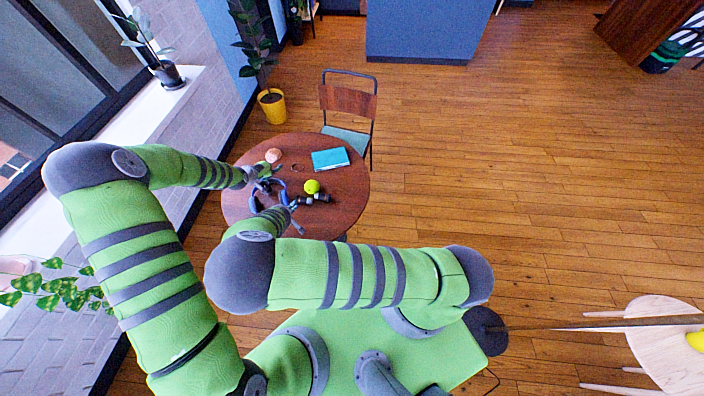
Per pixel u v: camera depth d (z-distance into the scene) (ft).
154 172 1.211
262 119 8.041
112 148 1.015
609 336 4.451
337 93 4.852
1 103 2.879
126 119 4.061
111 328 4.119
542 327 3.078
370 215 5.942
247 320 4.677
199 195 6.003
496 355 4.268
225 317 4.712
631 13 9.659
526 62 9.835
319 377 1.542
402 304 1.123
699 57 9.879
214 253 0.856
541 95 8.581
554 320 4.609
